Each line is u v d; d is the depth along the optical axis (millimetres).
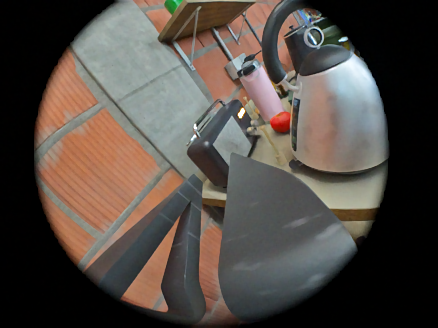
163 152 461
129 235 60
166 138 473
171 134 487
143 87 448
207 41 711
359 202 192
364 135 183
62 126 319
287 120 420
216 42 761
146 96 451
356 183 215
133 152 423
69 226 296
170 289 64
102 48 379
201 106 590
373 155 182
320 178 267
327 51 196
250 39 1033
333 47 193
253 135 490
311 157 254
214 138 349
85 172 340
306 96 231
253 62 453
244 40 971
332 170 228
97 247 326
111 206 365
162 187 463
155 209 75
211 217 566
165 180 472
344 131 197
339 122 199
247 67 450
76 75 347
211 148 335
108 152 381
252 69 450
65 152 317
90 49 357
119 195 382
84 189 333
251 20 1124
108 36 392
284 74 231
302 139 262
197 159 365
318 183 262
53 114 305
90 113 364
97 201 347
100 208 348
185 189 89
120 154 400
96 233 331
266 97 494
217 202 420
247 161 60
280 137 449
